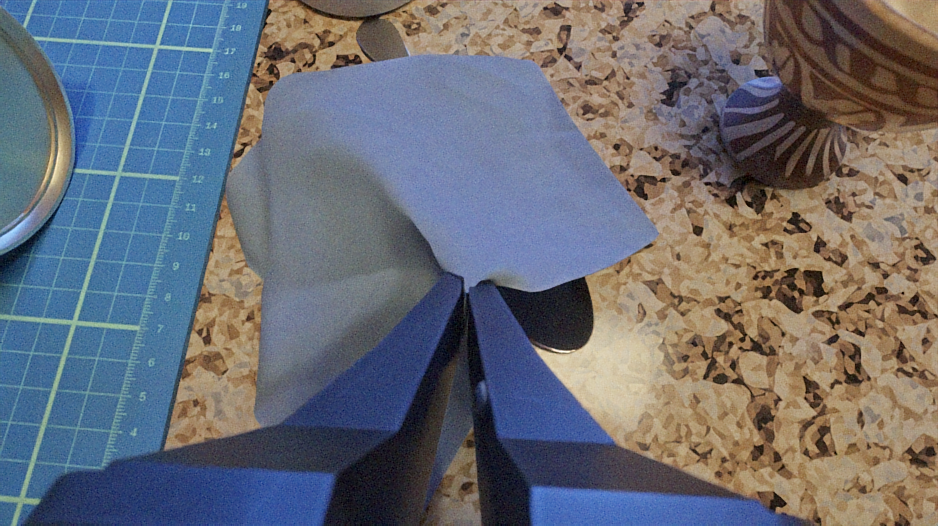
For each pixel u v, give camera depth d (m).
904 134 0.165
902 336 0.147
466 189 0.133
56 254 0.152
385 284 0.135
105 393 0.141
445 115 0.147
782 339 0.147
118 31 0.174
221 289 0.152
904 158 0.163
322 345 0.136
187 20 0.175
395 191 0.118
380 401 0.072
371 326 0.138
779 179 0.157
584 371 0.145
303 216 0.132
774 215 0.158
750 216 0.157
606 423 0.141
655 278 0.152
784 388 0.143
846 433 0.140
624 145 0.164
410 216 0.116
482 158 0.146
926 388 0.143
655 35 0.176
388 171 0.120
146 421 0.139
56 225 0.155
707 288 0.151
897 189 0.160
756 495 0.136
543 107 0.162
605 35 0.176
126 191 0.158
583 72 0.172
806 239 0.155
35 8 0.176
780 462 0.138
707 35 0.176
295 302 0.134
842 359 0.146
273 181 0.134
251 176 0.146
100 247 0.153
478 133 0.150
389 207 0.121
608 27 0.177
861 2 0.089
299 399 0.134
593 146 0.164
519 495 0.051
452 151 0.141
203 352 0.147
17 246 0.153
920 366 0.145
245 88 0.168
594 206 0.155
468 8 0.179
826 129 0.145
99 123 0.164
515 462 0.054
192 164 0.160
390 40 0.171
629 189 0.160
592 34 0.176
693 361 0.145
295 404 0.134
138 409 0.140
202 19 0.175
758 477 0.137
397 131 0.132
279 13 0.179
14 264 0.151
